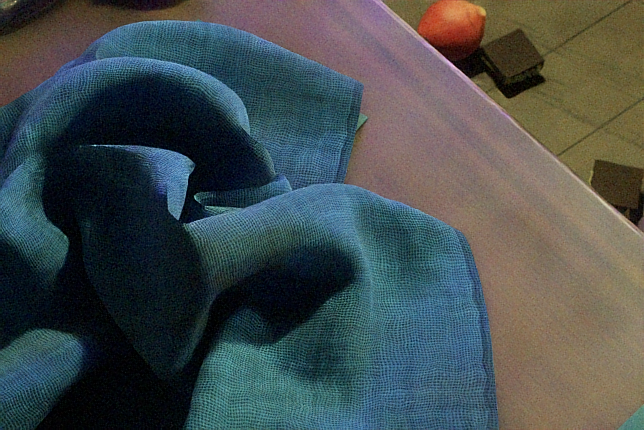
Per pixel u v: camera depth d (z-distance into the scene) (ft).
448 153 2.212
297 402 1.954
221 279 1.913
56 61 2.307
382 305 2.048
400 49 2.322
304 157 2.190
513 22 6.474
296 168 2.178
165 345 1.925
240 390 1.926
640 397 1.990
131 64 2.098
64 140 2.088
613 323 2.053
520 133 2.233
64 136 2.084
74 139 2.099
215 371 1.922
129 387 1.970
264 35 2.337
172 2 2.375
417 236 2.093
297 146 2.202
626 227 2.140
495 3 6.535
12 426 1.894
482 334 2.033
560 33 6.440
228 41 2.266
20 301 2.005
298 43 2.328
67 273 2.051
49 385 1.913
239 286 2.017
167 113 2.136
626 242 2.126
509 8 6.519
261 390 1.942
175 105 2.110
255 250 1.936
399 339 2.024
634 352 2.028
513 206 2.160
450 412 1.964
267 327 2.007
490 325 2.050
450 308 2.054
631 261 2.108
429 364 2.003
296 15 2.360
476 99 2.268
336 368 1.988
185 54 2.259
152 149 2.022
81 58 2.189
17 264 1.985
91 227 2.026
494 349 2.030
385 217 2.088
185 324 1.918
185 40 2.264
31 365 1.938
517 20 6.481
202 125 2.107
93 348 1.951
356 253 2.020
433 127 2.238
